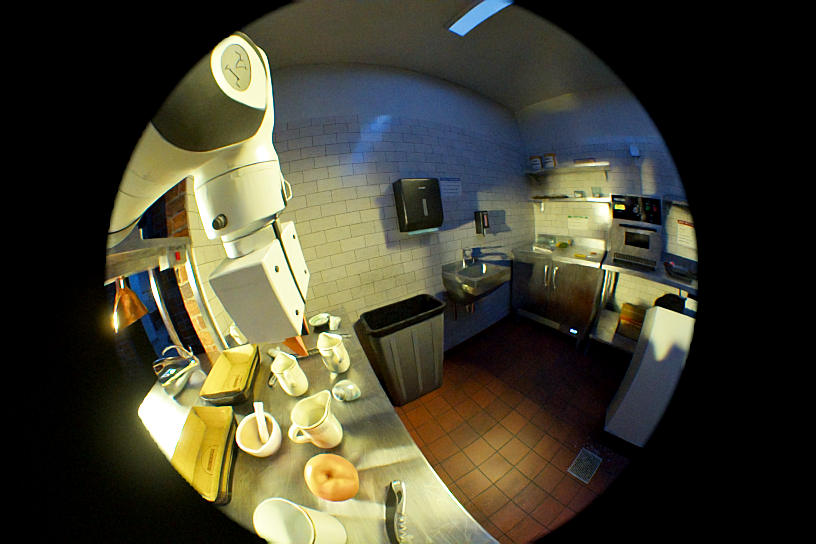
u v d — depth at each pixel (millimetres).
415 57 775
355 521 93
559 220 1630
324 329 664
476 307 1706
